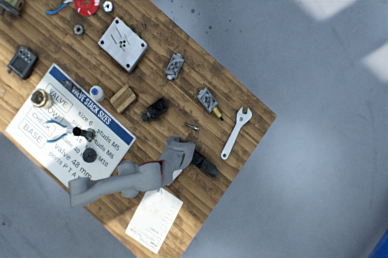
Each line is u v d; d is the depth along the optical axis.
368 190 2.759
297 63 2.782
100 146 1.877
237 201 2.740
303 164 2.758
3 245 2.700
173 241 1.870
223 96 1.899
